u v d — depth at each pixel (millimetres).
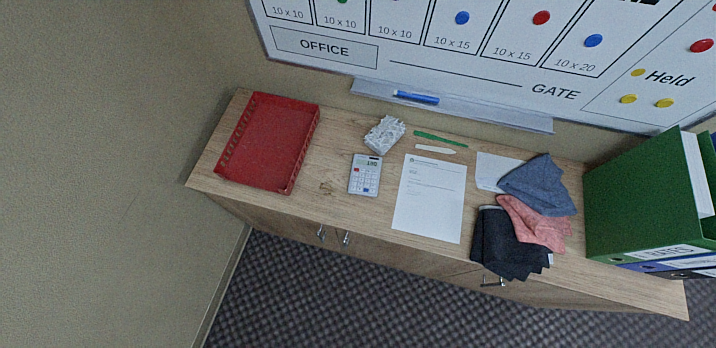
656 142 724
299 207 935
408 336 1484
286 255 1653
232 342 1479
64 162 650
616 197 805
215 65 1056
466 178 972
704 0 493
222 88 1140
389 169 987
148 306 1029
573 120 811
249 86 1120
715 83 616
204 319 1441
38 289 661
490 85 783
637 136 826
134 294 951
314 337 1486
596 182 895
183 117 973
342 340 1479
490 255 806
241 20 827
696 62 588
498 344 1466
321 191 957
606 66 647
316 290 1576
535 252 817
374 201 941
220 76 1111
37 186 610
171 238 1061
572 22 582
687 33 545
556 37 618
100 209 762
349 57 827
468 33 663
